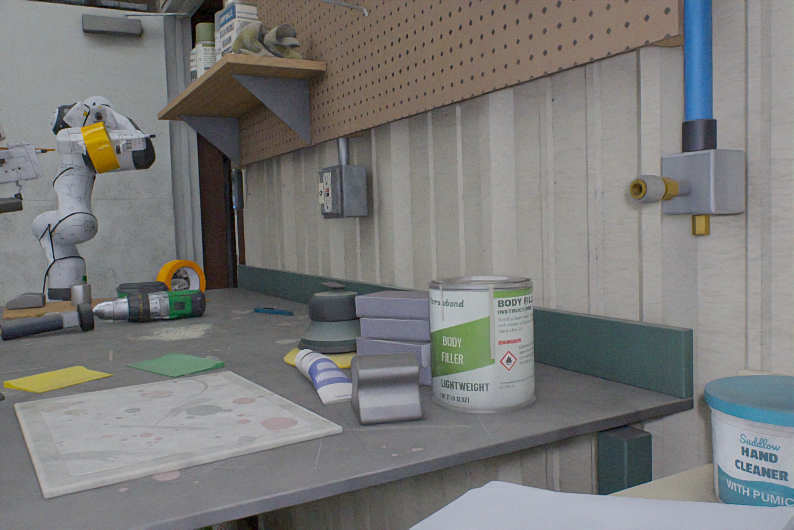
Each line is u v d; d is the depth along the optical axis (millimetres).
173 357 966
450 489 1198
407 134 1253
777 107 646
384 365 638
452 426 618
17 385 828
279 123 1659
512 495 454
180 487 495
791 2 628
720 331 713
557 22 801
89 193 2207
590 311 869
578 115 874
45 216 2171
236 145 1961
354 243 1472
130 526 432
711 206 626
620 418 639
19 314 1539
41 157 2801
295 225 1795
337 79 1350
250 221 2071
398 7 1123
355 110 1287
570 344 820
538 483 987
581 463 906
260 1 1729
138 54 2954
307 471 518
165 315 1382
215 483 500
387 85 1172
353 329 911
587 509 402
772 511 341
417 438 588
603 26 740
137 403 710
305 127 1480
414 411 635
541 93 925
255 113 1819
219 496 476
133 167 1868
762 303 666
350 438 594
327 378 754
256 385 776
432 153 1184
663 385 703
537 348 873
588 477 896
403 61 1120
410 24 1093
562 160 904
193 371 879
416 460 534
